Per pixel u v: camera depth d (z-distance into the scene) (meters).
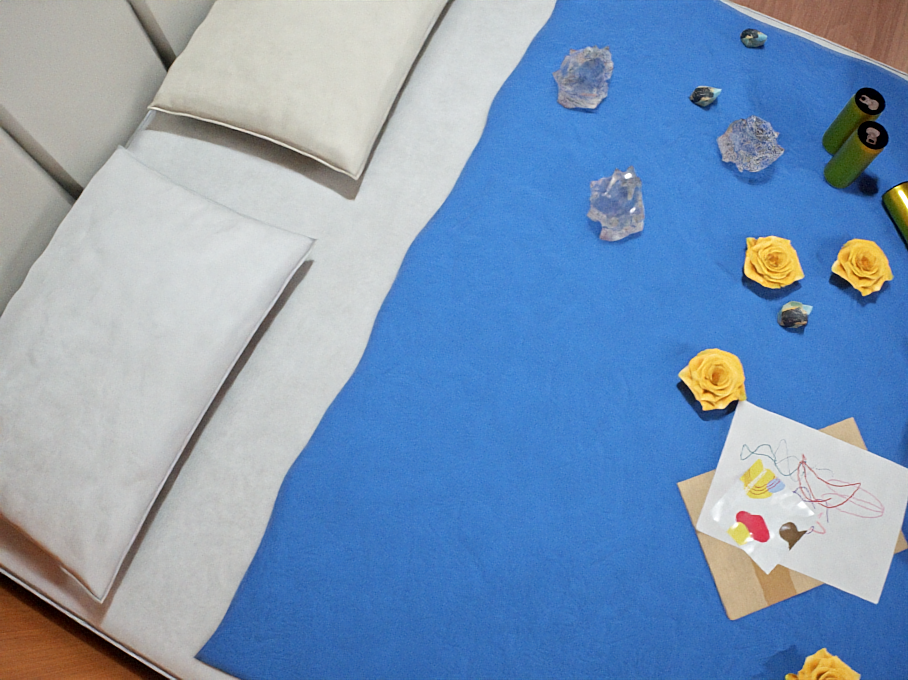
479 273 1.189
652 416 1.114
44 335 1.048
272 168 1.263
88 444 1.012
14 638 0.989
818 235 1.184
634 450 1.101
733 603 1.029
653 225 1.200
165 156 1.284
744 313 1.152
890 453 1.080
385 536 1.082
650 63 1.288
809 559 1.040
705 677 1.007
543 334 1.157
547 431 1.115
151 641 1.057
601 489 1.088
